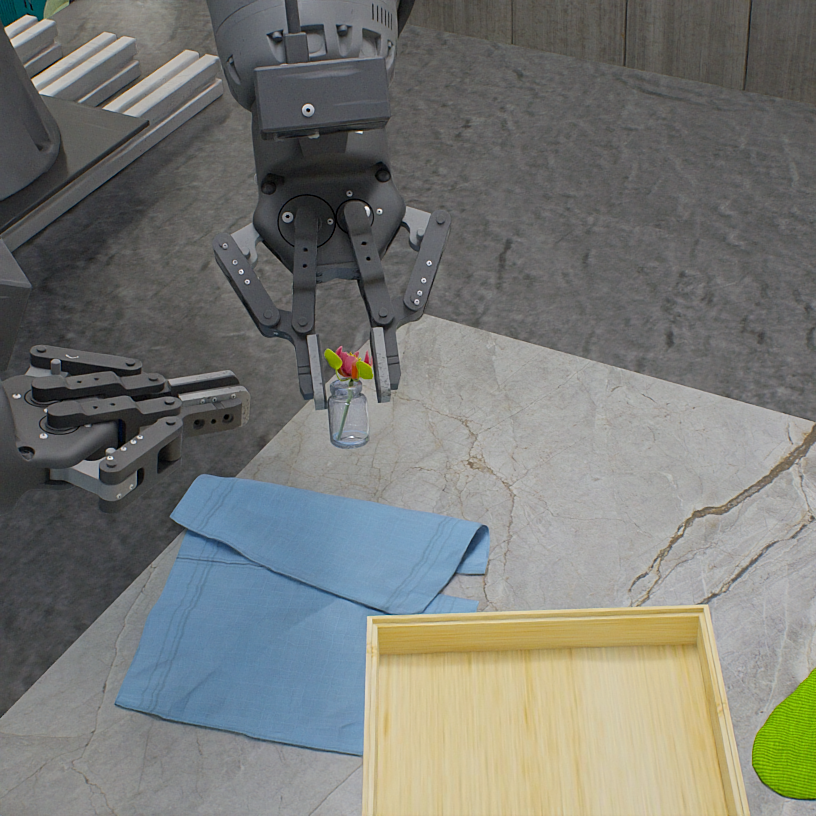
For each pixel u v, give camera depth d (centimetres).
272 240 92.6
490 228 144.1
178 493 118.2
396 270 139.6
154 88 160.1
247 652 104.6
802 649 103.5
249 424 124.1
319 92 84.5
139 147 156.5
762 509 113.9
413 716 83.7
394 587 108.9
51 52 172.8
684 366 127.2
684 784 79.6
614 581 109.0
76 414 82.8
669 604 107.1
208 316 135.6
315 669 103.8
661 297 134.6
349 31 92.2
